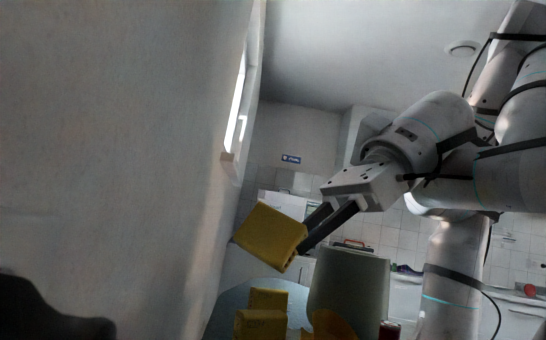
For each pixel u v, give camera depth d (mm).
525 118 539
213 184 942
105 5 216
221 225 1506
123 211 314
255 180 2897
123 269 344
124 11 243
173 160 459
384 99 2526
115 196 289
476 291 826
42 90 173
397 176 474
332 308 625
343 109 2893
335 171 2840
